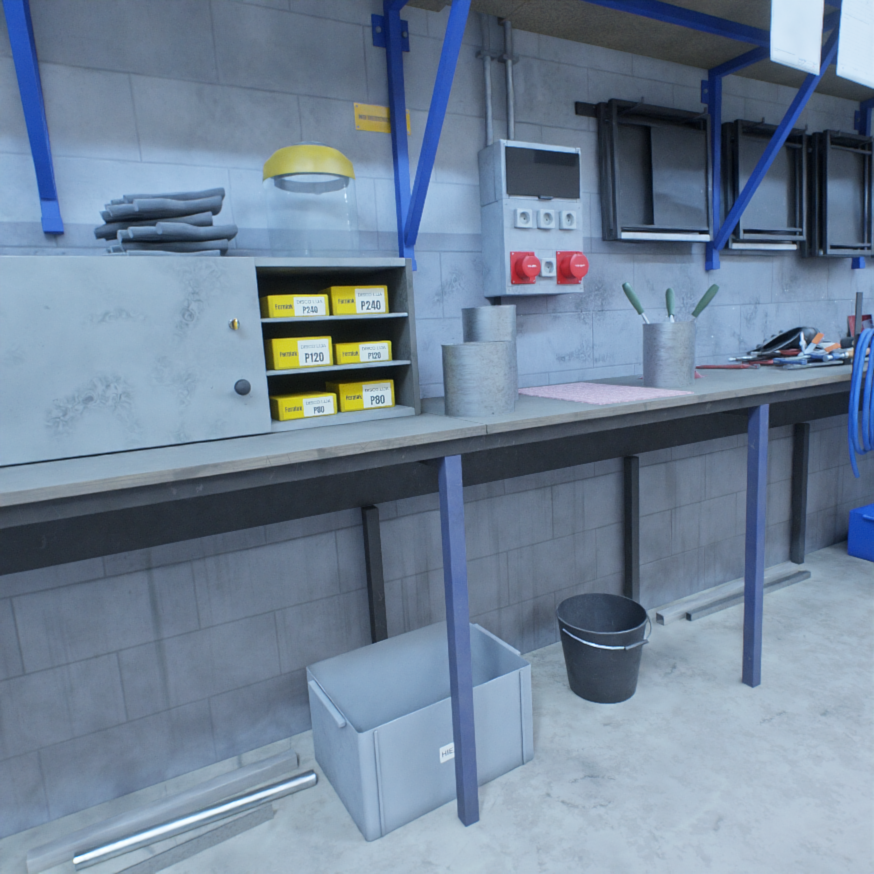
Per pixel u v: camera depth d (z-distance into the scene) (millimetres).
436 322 1913
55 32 1382
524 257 1836
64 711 1549
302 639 1826
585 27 1938
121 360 1199
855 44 1727
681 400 1606
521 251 1871
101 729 1594
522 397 1792
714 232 2395
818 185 2595
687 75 2284
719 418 2558
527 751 1670
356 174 1741
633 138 2155
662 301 2356
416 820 1501
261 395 1333
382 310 1523
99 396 1189
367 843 1441
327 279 1723
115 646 1587
